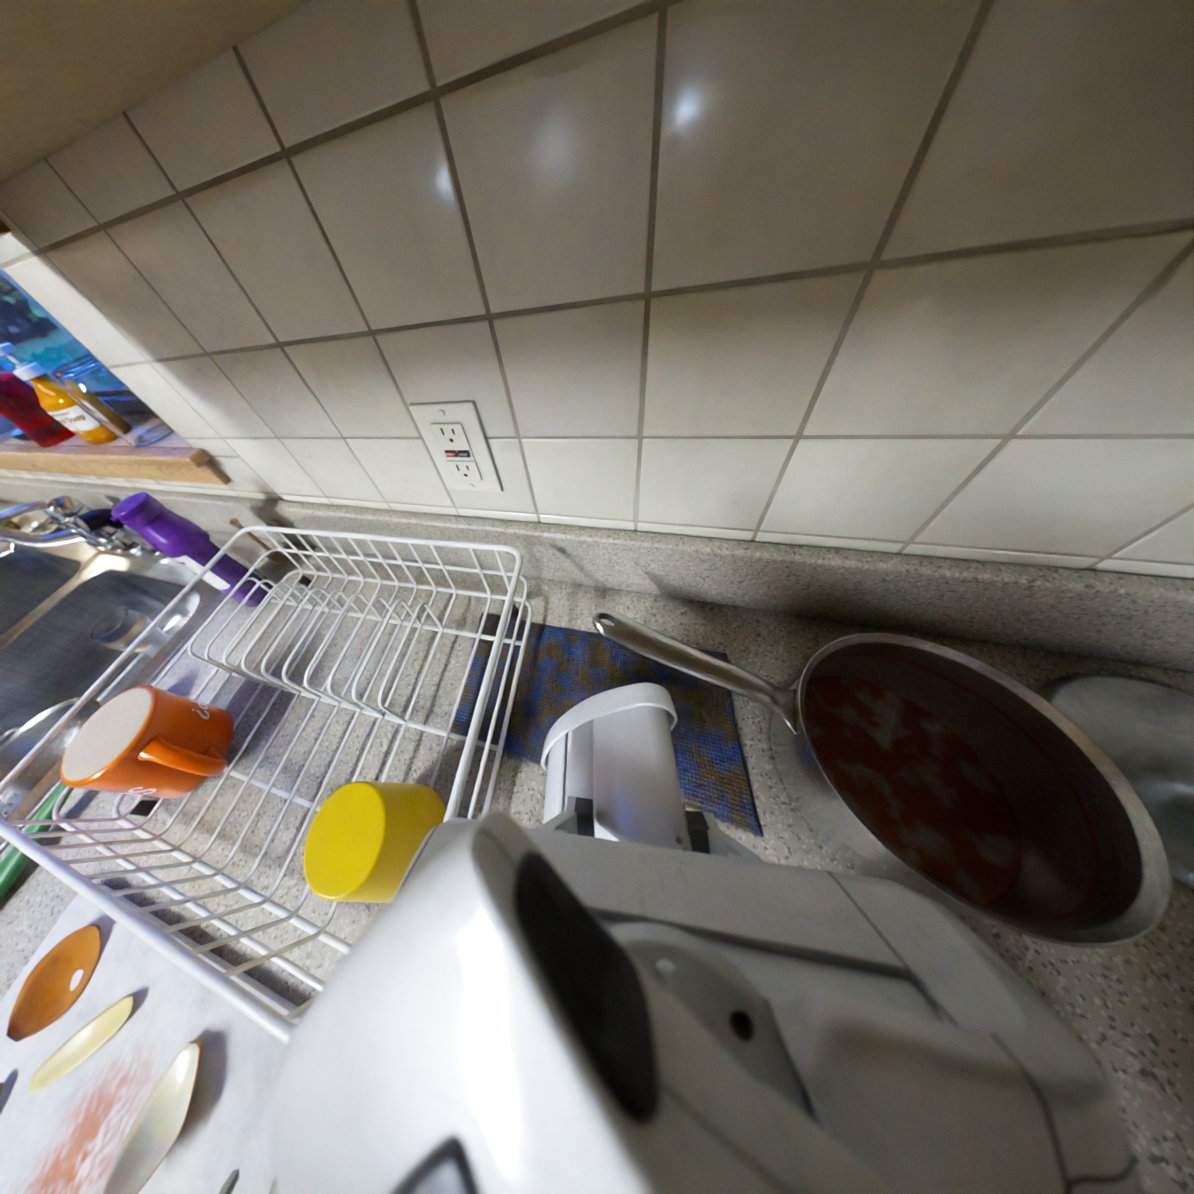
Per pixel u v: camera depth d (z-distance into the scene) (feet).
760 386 0.789
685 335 0.756
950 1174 0.244
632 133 0.566
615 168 0.601
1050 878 0.714
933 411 0.729
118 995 0.938
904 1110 0.254
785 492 0.969
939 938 0.366
